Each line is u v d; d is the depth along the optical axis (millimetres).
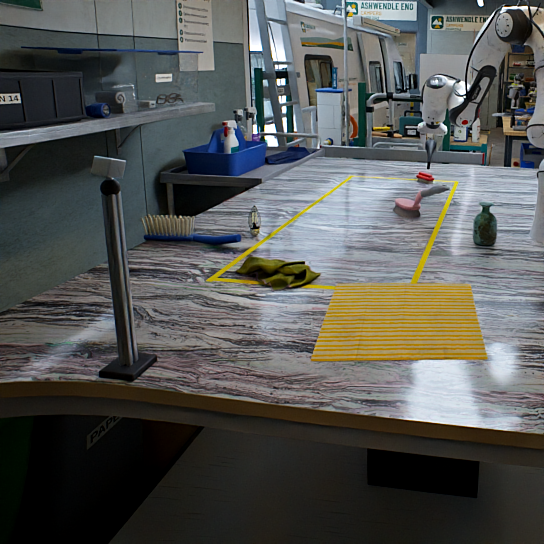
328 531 1283
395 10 11216
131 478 1595
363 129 3501
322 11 5545
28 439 1250
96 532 1510
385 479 1421
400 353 890
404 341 928
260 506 1348
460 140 3544
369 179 2179
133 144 2114
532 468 1511
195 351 879
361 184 2086
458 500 1390
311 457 1526
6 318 977
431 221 1625
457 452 742
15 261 1616
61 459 1345
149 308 1021
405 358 877
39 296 1057
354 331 958
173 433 1785
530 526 1315
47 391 797
